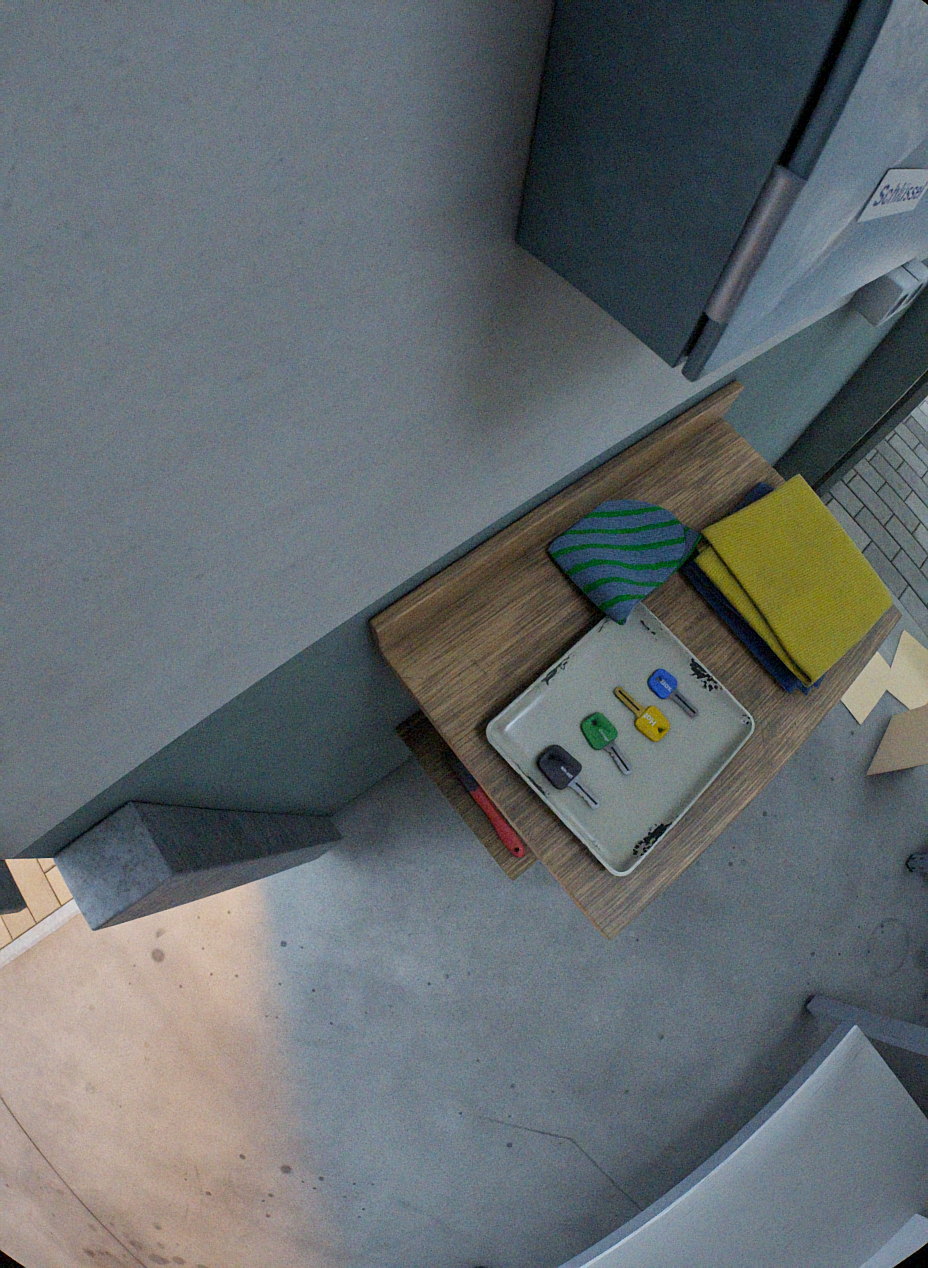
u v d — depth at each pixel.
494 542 0.416
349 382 0.188
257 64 0.080
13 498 0.129
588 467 0.436
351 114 0.103
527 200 0.157
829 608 0.437
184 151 0.088
